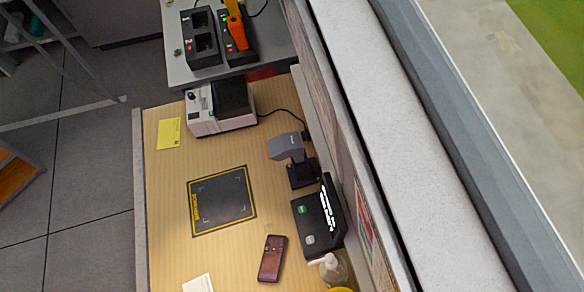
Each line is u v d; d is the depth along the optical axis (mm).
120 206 2172
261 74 2029
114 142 2391
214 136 1410
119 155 2343
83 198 2197
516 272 511
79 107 2529
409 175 610
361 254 1127
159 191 1296
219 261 1176
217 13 1684
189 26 1622
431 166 619
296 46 1287
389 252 591
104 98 2568
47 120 2475
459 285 524
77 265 2003
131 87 2618
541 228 527
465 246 552
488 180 565
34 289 1941
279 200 1280
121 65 2721
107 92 2452
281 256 1169
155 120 1446
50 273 1982
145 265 2003
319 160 1292
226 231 1225
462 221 571
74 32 2666
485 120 620
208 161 1356
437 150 634
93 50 2795
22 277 1972
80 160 2324
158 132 1415
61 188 2229
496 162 580
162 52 2787
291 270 1163
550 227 528
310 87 1187
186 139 1403
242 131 1421
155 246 1200
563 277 493
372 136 648
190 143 1394
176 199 1281
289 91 1520
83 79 2653
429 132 653
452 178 608
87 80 2649
